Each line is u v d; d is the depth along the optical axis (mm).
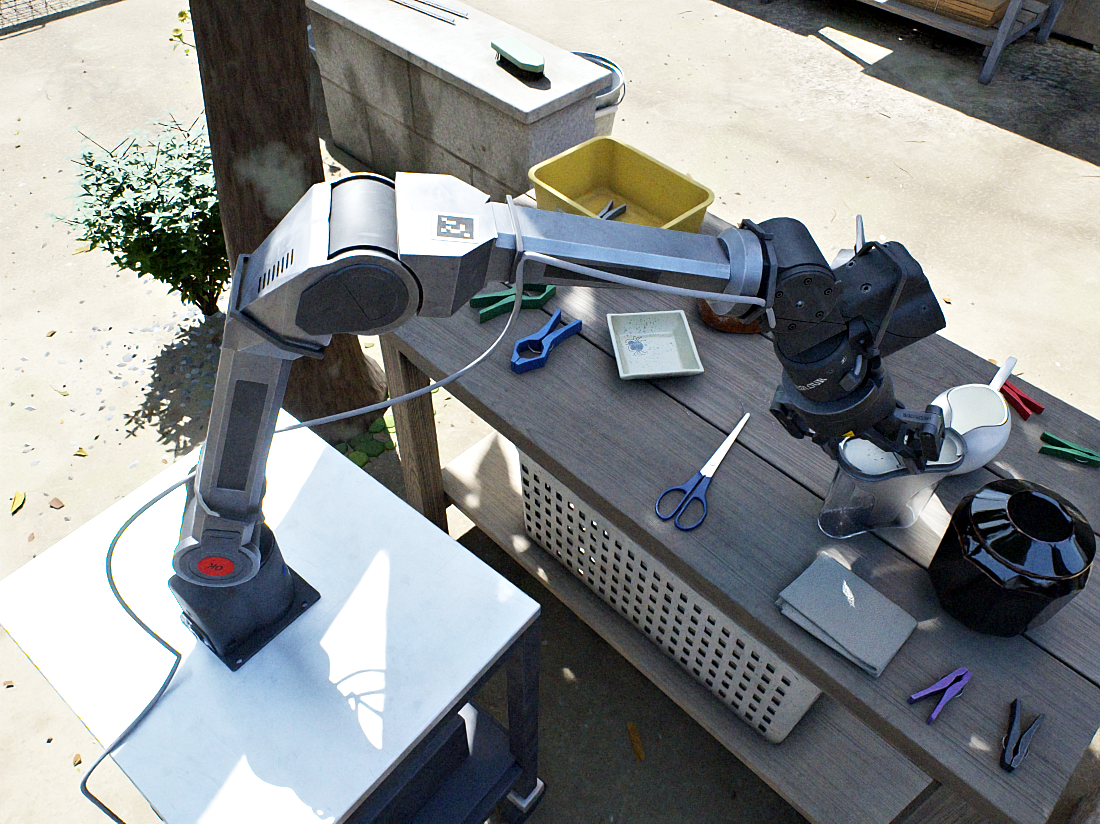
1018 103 2577
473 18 1911
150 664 705
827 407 627
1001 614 708
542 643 1331
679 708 1267
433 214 477
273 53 1149
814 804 1063
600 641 1338
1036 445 908
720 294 513
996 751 683
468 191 500
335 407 1572
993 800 658
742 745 1112
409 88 1916
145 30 2779
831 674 726
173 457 1569
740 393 950
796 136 2410
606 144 1169
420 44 1816
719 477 868
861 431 647
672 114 2478
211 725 672
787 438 906
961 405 886
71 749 1204
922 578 792
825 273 527
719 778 1199
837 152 2356
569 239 493
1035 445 908
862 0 2818
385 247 456
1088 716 705
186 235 1523
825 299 541
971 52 2810
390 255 457
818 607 756
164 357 1746
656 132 2406
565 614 1368
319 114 2432
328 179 2206
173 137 1743
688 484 856
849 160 2329
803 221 2127
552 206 1098
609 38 2814
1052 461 893
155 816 1147
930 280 1978
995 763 677
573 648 1329
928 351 1004
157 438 1599
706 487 854
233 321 484
